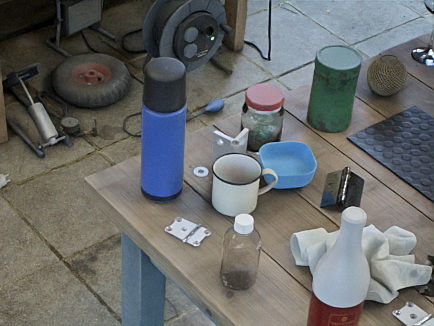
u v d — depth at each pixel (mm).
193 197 1927
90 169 3237
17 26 3698
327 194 1932
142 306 2119
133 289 2102
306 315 1728
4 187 3166
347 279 1523
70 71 3484
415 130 2080
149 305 2132
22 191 3156
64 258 2960
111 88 3419
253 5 3931
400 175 1981
